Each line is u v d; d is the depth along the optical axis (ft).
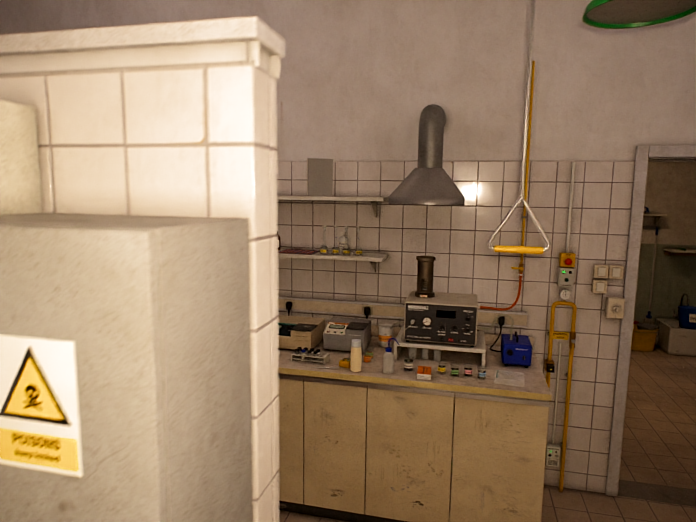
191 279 2.086
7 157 2.665
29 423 2.032
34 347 1.975
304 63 10.558
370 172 10.505
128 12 11.345
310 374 8.734
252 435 2.784
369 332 10.130
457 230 10.246
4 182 2.655
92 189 2.819
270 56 2.787
